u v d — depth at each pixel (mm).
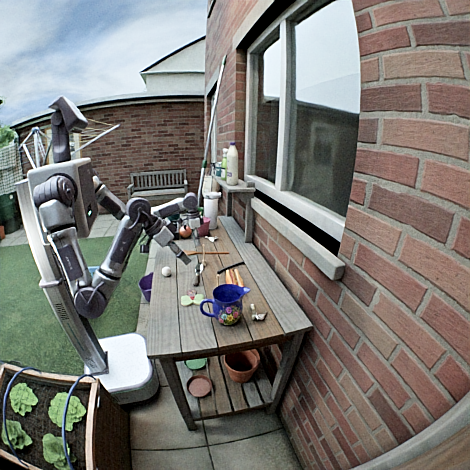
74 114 543
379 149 392
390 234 395
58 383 698
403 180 346
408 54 233
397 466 155
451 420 110
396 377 346
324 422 598
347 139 2037
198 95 3773
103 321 1680
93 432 521
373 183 427
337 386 559
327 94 1792
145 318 1775
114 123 3764
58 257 511
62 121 573
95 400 662
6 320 1372
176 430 926
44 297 1833
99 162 3992
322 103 1822
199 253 1147
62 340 1393
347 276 540
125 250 580
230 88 1483
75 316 822
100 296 541
